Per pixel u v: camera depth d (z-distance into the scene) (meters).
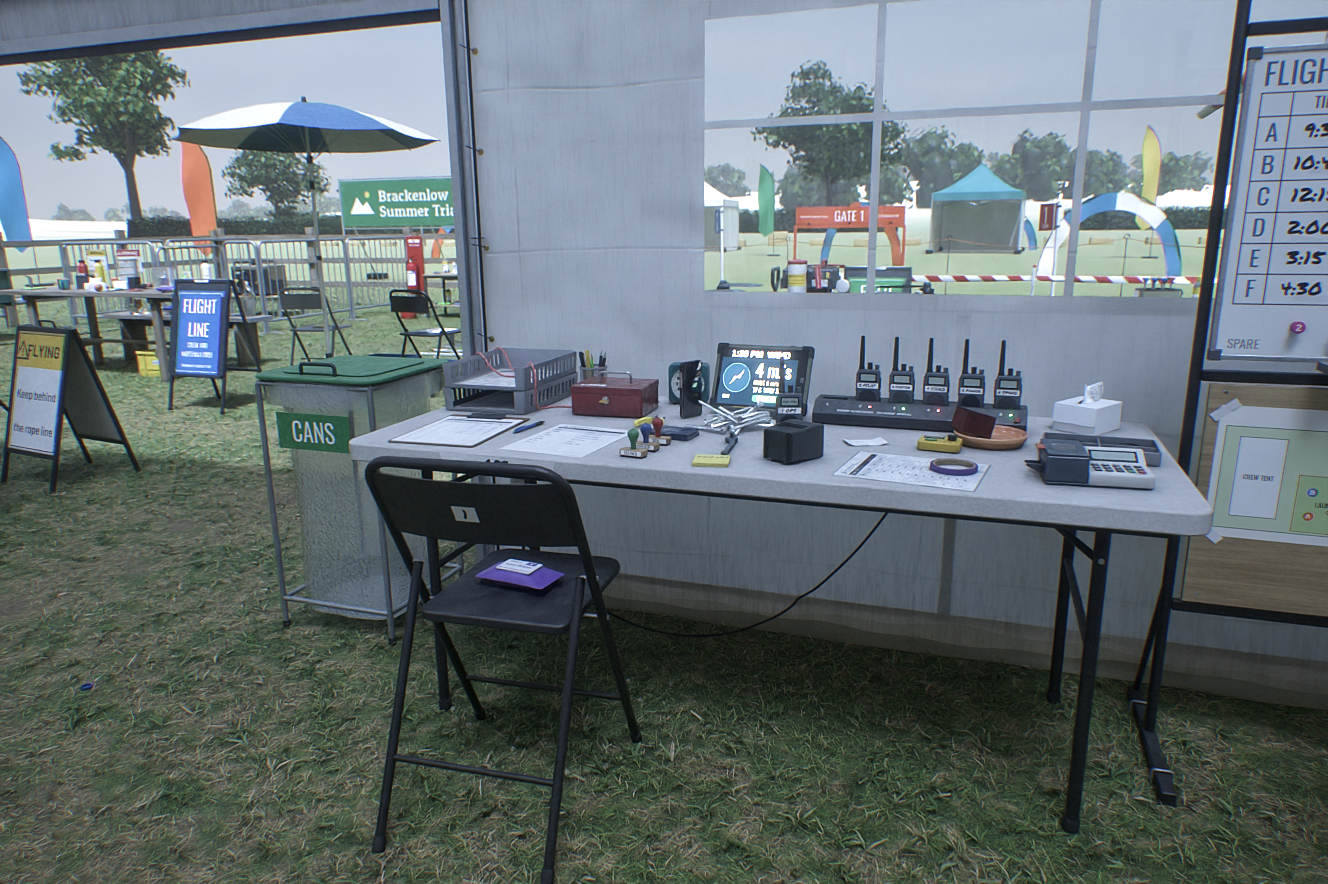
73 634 2.818
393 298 6.620
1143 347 2.269
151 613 2.964
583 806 1.953
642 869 1.760
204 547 3.566
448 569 3.309
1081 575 2.447
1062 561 2.255
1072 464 1.693
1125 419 2.321
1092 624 1.736
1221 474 1.963
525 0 2.599
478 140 2.754
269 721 2.285
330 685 2.464
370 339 10.085
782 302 2.550
